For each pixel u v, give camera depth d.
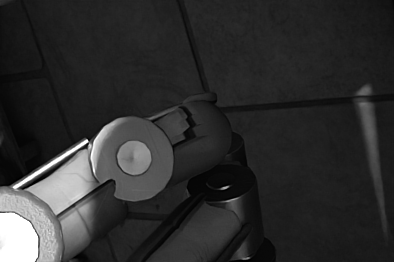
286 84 1.056
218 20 1.086
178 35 1.153
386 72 0.941
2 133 1.488
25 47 1.441
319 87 1.020
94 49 1.304
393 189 1.015
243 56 1.085
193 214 0.135
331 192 1.091
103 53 1.292
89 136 1.431
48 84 1.446
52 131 1.510
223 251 0.135
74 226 0.120
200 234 0.132
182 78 1.190
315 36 0.987
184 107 0.138
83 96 1.387
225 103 1.152
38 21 1.375
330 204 1.102
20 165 1.501
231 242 0.136
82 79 1.365
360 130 1.007
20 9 1.397
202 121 0.135
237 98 1.130
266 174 1.162
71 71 1.377
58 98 1.451
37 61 1.435
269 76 1.070
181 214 0.134
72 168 0.126
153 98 1.258
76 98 1.404
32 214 0.115
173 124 0.134
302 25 0.993
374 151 1.007
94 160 0.124
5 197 0.114
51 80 1.439
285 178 1.139
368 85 0.967
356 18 0.935
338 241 1.125
